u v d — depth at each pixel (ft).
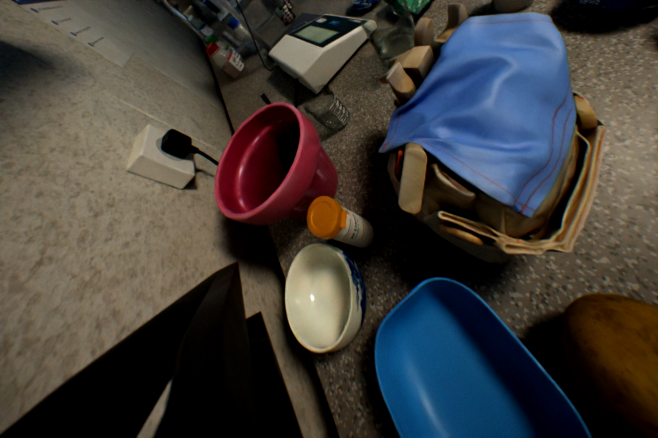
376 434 0.559
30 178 0.665
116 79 1.430
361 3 1.662
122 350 0.174
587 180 0.479
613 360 0.342
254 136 1.062
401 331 0.606
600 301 0.405
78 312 0.529
